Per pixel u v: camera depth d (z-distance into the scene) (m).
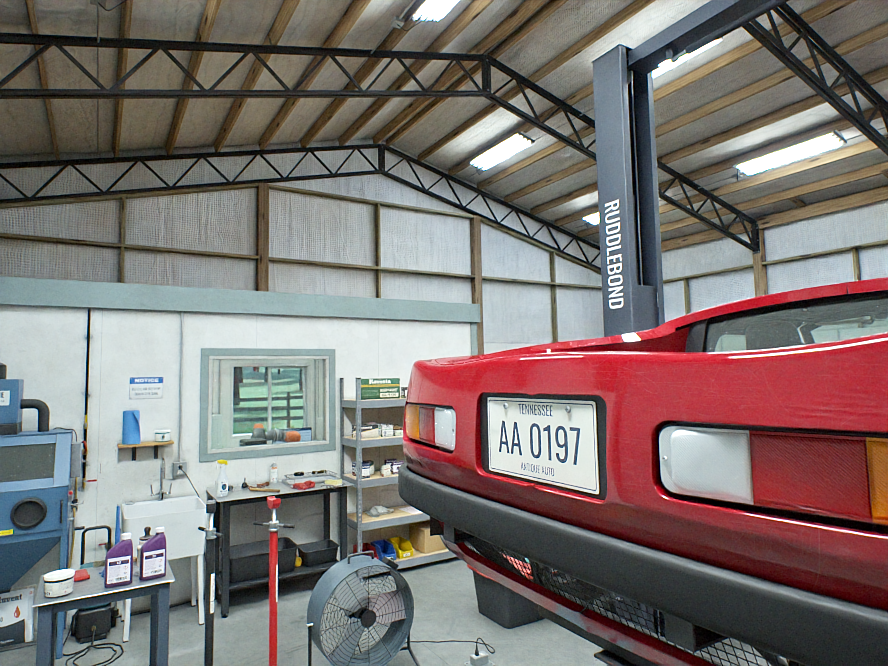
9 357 4.275
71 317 4.496
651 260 3.584
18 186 6.726
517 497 1.101
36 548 3.830
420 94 6.144
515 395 1.124
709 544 0.763
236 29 5.140
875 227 7.973
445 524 1.309
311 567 4.870
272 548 3.171
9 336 4.285
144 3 4.502
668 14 5.774
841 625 0.623
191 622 4.336
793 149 7.191
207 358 4.978
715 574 0.739
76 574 2.833
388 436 5.442
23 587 4.072
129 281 7.235
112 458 4.561
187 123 6.928
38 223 6.778
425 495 1.389
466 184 9.910
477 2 5.570
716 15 3.019
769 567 0.704
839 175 7.852
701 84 6.636
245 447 5.086
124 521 4.082
